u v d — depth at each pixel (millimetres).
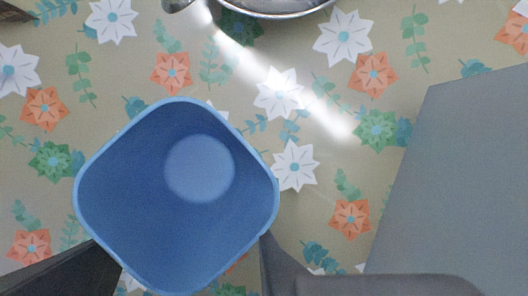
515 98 168
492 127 175
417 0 259
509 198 151
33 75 275
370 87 266
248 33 266
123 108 274
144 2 267
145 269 128
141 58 270
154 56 270
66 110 276
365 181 271
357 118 268
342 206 274
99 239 120
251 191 165
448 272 173
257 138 272
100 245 120
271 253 104
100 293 126
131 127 119
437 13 260
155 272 131
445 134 216
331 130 269
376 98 266
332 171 272
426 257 195
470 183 178
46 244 285
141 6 267
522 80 168
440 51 262
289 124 270
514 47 260
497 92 181
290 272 88
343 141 270
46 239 285
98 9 269
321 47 265
